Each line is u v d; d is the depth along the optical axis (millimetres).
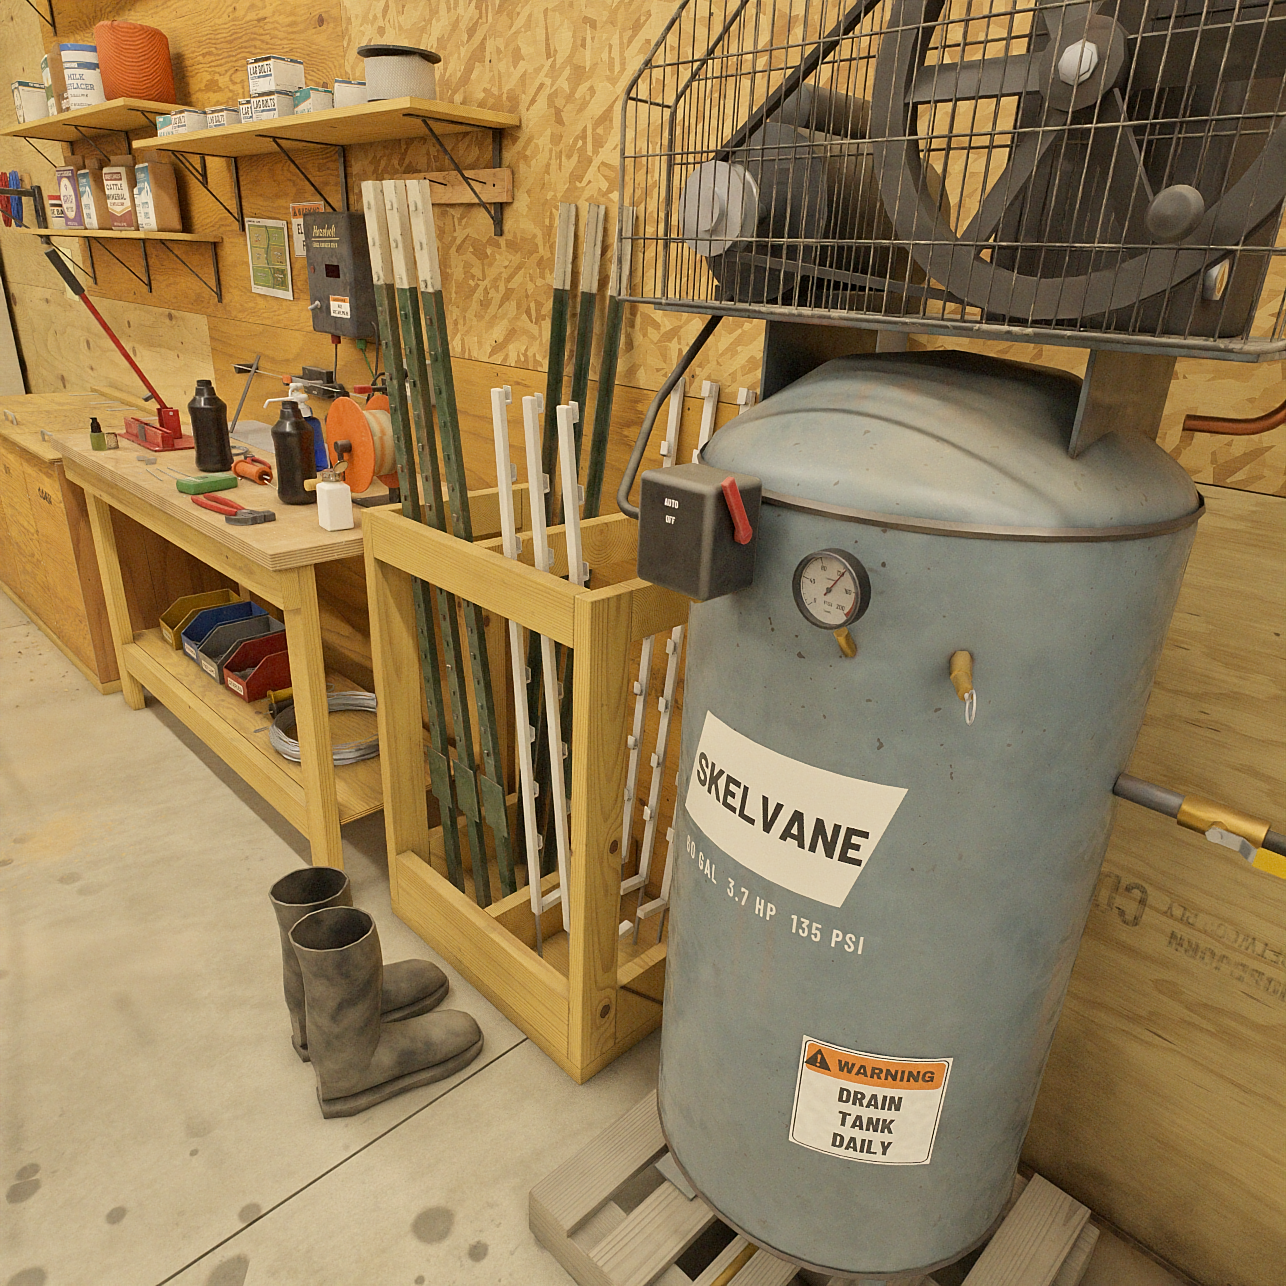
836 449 819
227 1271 1387
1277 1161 1296
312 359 2742
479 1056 1781
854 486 787
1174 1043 1361
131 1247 1414
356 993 1549
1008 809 852
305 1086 1700
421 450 1629
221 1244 1430
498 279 2040
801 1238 1097
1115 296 662
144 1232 1436
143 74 2764
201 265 3144
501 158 1937
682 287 1676
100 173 3380
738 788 954
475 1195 1516
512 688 2401
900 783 847
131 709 3044
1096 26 626
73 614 3183
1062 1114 1528
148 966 1965
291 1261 1404
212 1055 1756
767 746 907
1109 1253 1471
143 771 2690
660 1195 1419
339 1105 1634
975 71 705
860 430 823
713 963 1057
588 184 1779
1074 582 770
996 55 1207
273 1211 1476
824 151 839
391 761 1983
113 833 2401
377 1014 1616
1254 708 1178
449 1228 1463
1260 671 1163
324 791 2035
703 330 1035
